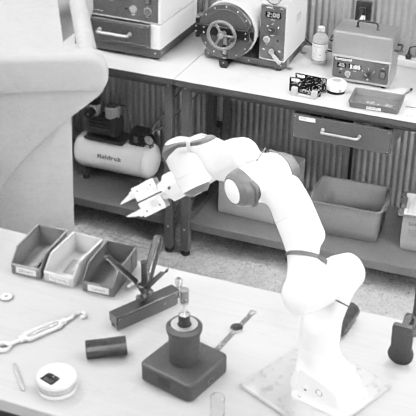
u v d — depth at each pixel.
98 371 2.753
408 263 4.477
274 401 2.682
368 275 4.672
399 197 5.019
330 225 4.620
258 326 3.005
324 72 4.500
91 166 4.930
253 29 4.377
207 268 4.619
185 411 2.637
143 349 2.859
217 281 3.202
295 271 2.558
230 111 4.943
